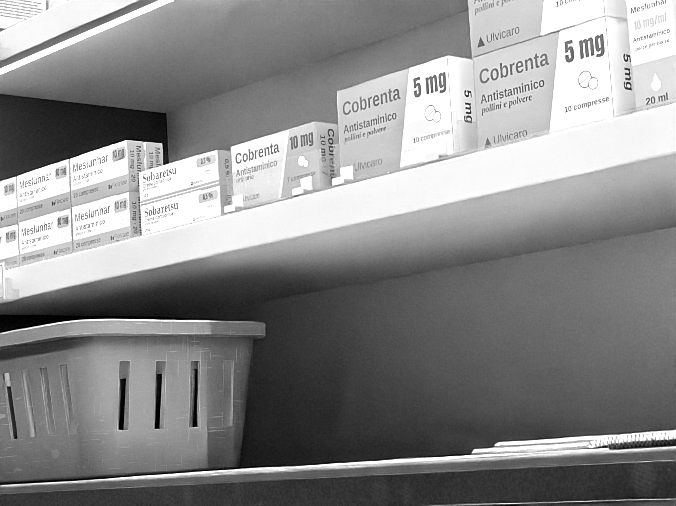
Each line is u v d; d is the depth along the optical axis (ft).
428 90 3.705
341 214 3.833
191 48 5.043
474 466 2.753
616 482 2.519
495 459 2.719
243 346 4.340
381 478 2.916
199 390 4.233
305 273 4.732
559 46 3.426
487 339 4.700
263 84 5.527
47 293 4.832
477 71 3.602
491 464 2.724
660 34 3.230
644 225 4.141
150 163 4.675
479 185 3.501
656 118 3.154
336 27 4.904
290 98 5.416
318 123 4.003
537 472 2.641
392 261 4.573
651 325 4.263
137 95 5.629
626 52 3.361
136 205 4.622
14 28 5.008
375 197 3.747
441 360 4.837
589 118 3.357
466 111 3.675
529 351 4.577
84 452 4.028
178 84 5.505
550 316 4.525
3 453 4.280
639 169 3.278
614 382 4.347
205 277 4.676
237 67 5.321
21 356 4.187
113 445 4.040
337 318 5.194
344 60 5.219
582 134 3.291
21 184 5.054
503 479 2.696
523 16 3.506
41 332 4.064
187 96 5.691
